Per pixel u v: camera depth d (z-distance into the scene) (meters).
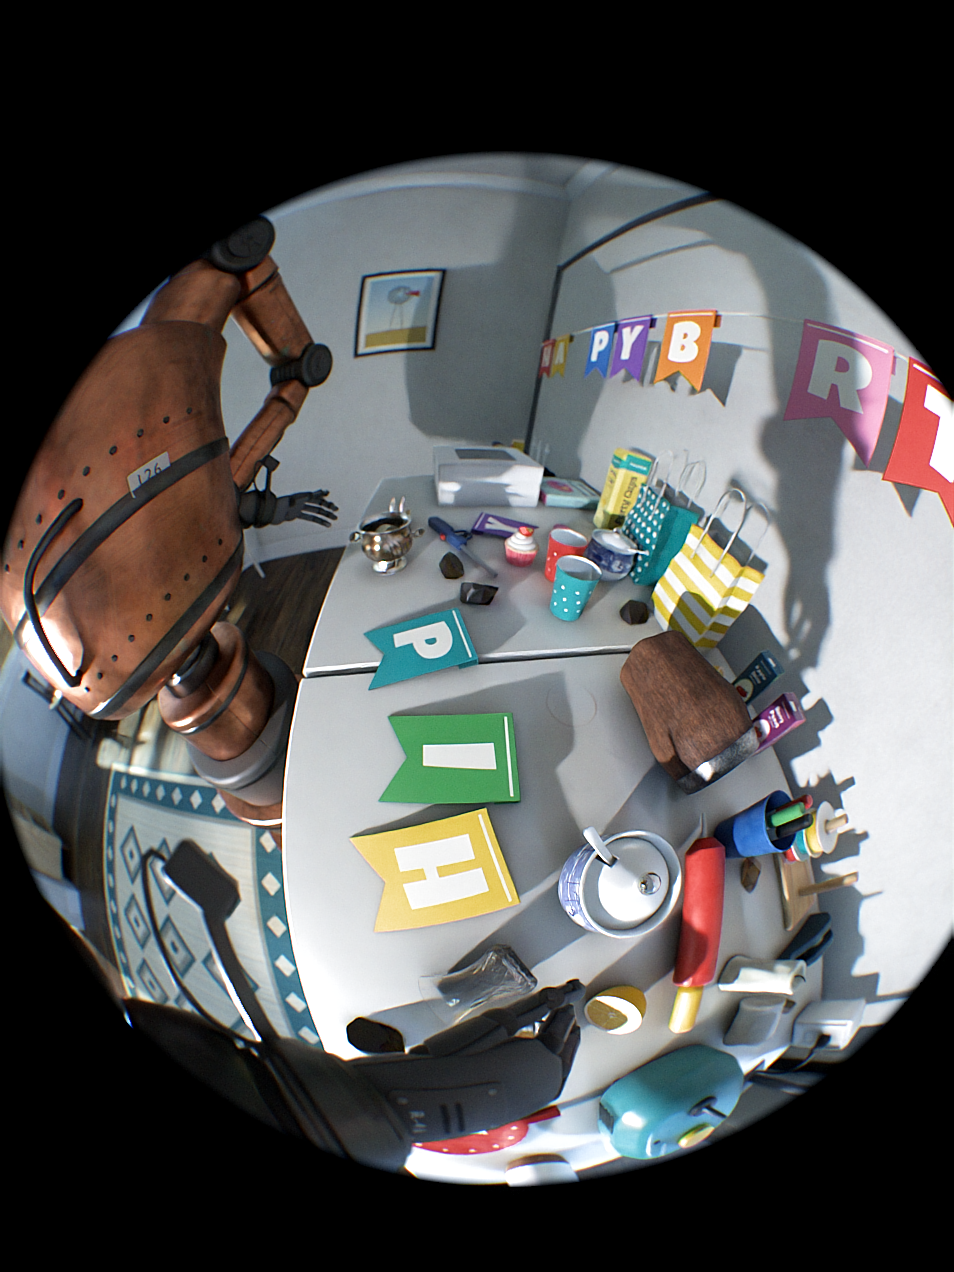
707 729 0.249
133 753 0.621
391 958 0.172
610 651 0.465
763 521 0.359
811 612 0.301
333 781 0.279
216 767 0.321
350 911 0.196
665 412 0.493
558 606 0.469
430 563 0.544
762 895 0.215
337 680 0.360
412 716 0.341
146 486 0.062
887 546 0.124
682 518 0.472
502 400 1.306
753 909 0.204
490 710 0.366
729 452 0.374
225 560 0.204
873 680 0.186
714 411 0.356
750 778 0.335
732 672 0.473
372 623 0.430
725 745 0.238
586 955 0.194
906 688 0.122
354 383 0.986
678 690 0.281
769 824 0.201
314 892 0.198
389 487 0.819
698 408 0.392
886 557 0.132
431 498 0.764
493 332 0.898
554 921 0.219
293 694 0.448
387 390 1.095
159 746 0.731
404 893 0.217
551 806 0.300
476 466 0.657
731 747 0.234
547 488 0.821
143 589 0.100
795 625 0.339
